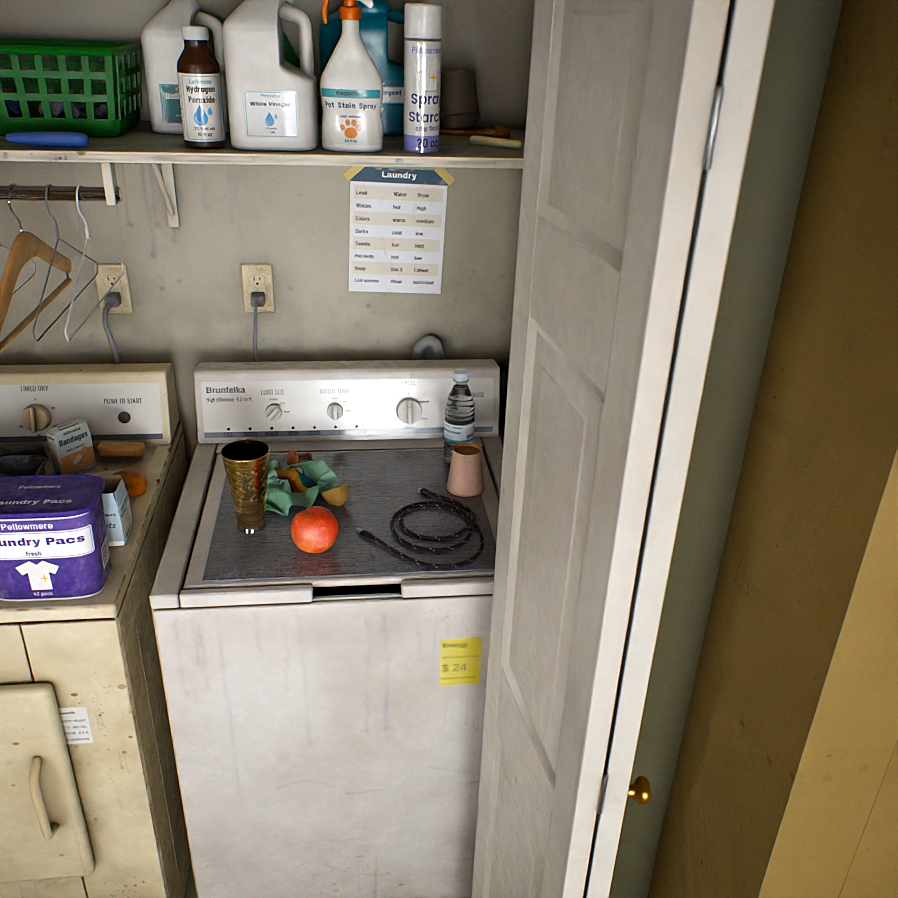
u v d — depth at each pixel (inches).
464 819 69.42
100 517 55.45
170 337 79.37
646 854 61.43
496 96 72.93
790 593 42.02
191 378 81.45
